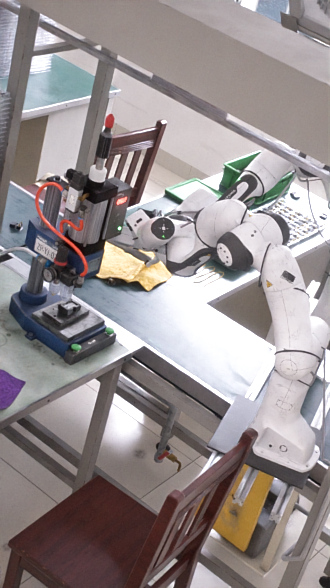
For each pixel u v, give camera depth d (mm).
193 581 3616
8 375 3069
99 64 3677
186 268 3166
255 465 2965
